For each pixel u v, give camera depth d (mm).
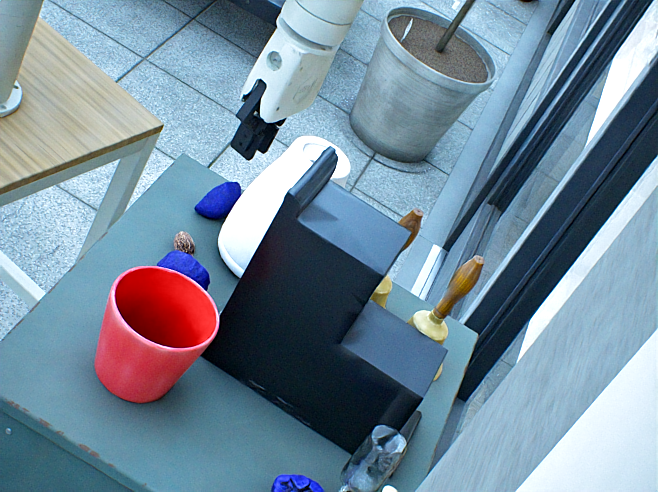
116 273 1276
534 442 662
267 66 1324
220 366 1237
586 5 3269
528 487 619
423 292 2764
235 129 2921
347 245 1120
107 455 1095
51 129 1663
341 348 1169
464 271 1304
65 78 1765
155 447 1127
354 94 3304
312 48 1312
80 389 1138
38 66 1757
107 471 1096
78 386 1140
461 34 3185
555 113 2561
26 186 1587
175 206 1402
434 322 1350
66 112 1706
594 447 551
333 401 1205
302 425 1233
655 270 631
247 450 1175
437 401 1354
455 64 3050
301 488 1138
